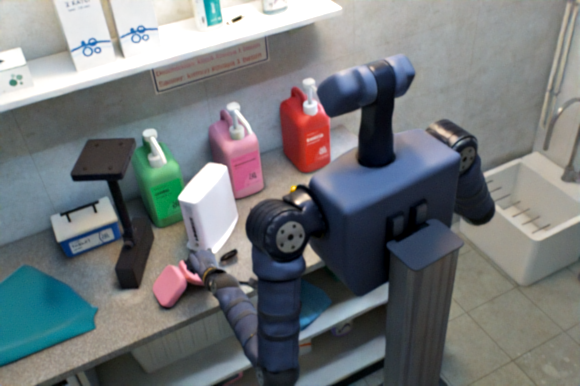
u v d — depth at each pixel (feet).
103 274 6.161
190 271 5.427
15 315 5.773
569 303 9.111
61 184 6.558
